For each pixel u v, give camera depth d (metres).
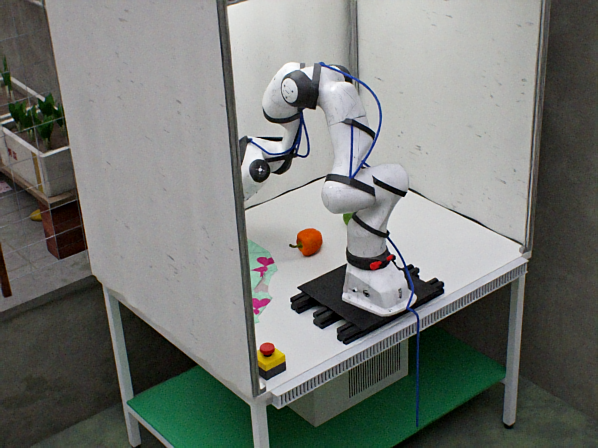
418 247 3.411
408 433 3.394
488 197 3.448
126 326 3.828
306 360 2.927
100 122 2.906
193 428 3.460
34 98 5.163
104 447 3.738
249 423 3.469
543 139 3.466
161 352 3.982
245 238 2.560
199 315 2.871
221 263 2.662
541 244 3.646
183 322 2.961
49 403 3.740
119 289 3.251
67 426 3.831
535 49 3.071
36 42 5.056
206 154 2.517
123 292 3.235
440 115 3.482
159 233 2.887
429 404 3.511
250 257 3.399
